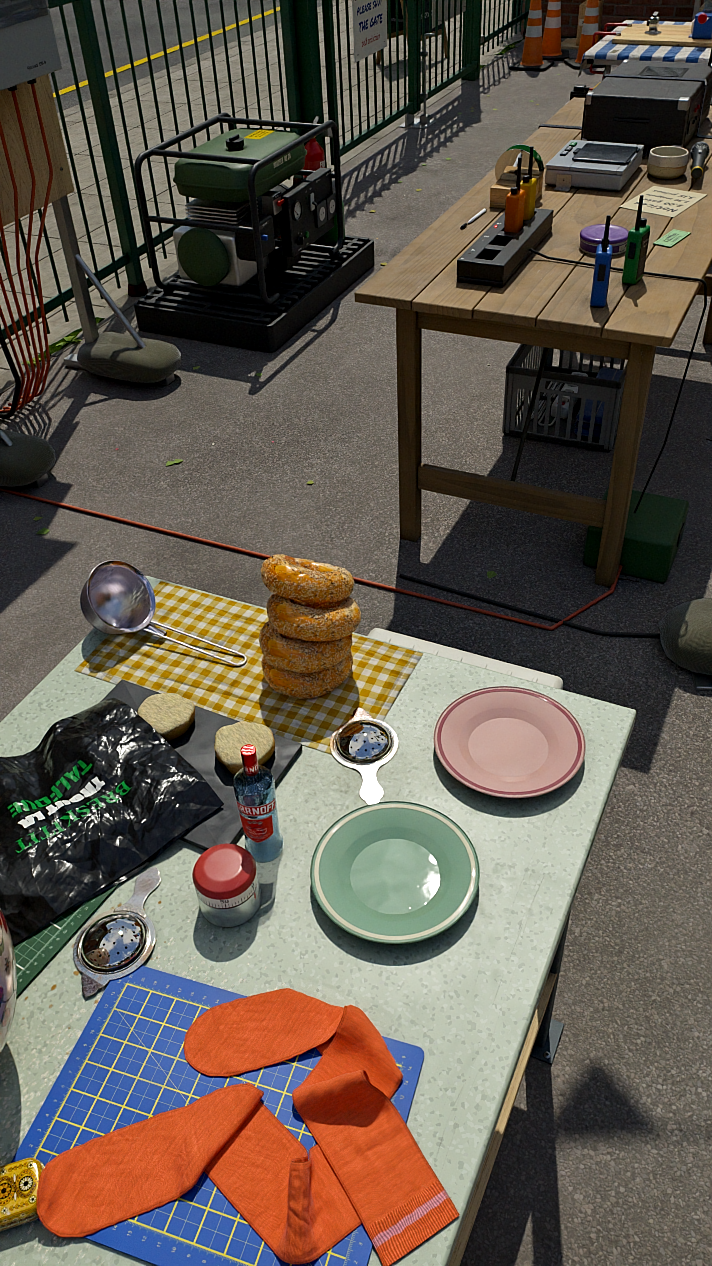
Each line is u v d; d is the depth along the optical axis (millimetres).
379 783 1080
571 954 1743
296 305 3703
